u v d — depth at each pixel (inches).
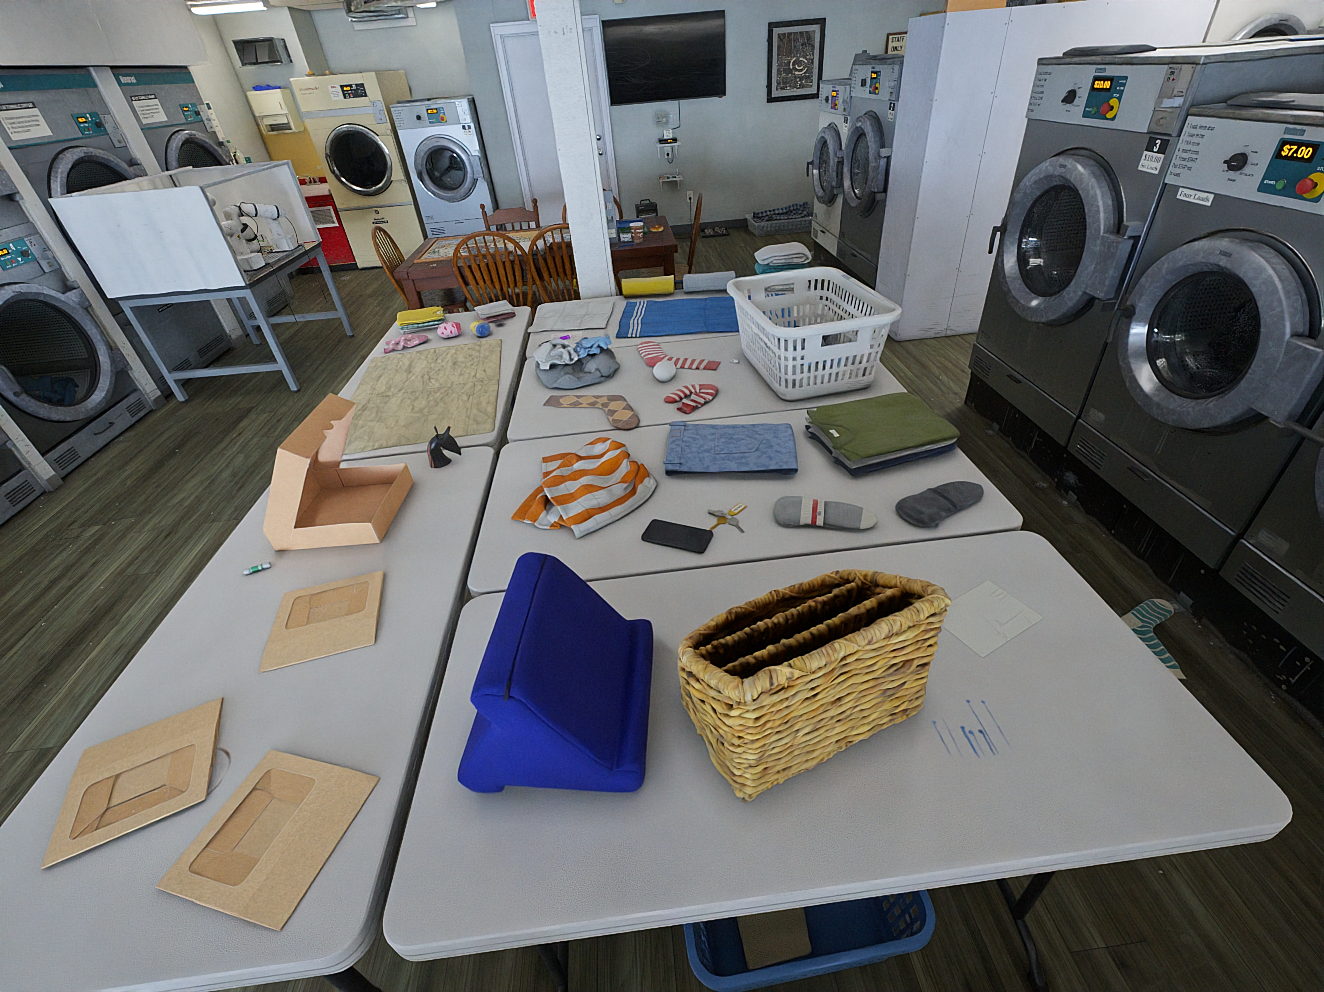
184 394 164.39
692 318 95.67
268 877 31.86
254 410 157.84
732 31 241.76
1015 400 113.43
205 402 164.23
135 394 156.62
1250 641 74.70
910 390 141.24
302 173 264.66
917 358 155.07
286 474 50.19
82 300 142.81
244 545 56.09
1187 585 82.78
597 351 78.93
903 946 46.83
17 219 131.53
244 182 173.70
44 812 36.05
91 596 102.12
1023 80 131.55
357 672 43.00
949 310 160.70
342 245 262.83
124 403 152.96
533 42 238.55
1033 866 30.66
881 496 55.31
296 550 54.93
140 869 32.97
